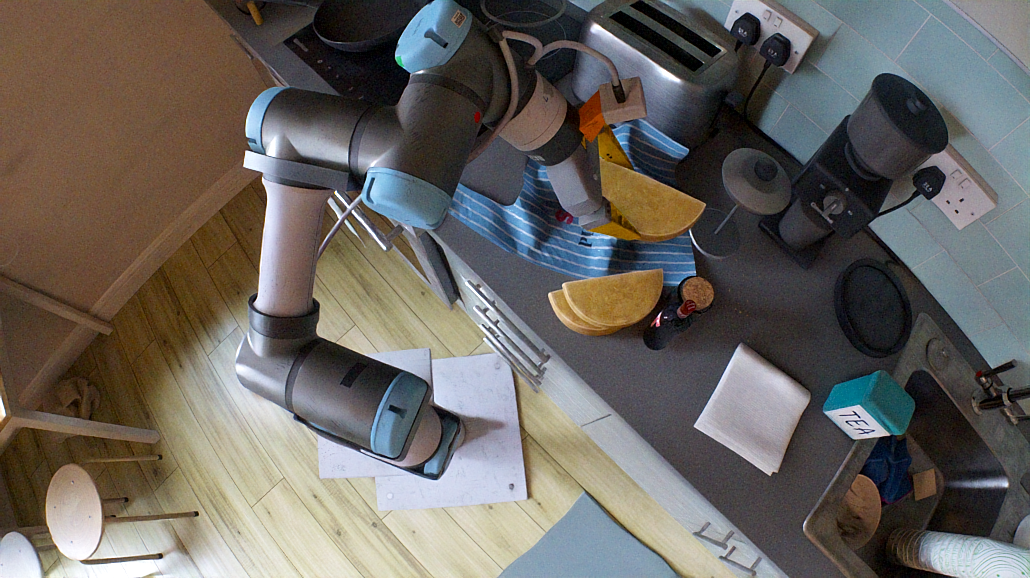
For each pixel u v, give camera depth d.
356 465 0.721
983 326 0.595
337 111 0.292
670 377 0.635
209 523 1.331
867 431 0.541
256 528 1.337
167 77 1.198
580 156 0.394
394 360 0.786
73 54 0.869
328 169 0.299
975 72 0.388
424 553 1.332
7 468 1.323
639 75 0.639
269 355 0.351
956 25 0.371
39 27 0.735
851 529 0.661
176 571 1.251
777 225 0.700
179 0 1.039
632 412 0.618
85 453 1.388
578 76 0.755
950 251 0.588
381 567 1.310
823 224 0.681
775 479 0.577
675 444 0.601
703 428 0.600
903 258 0.691
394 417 0.337
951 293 0.629
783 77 0.670
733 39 0.695
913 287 0.680
